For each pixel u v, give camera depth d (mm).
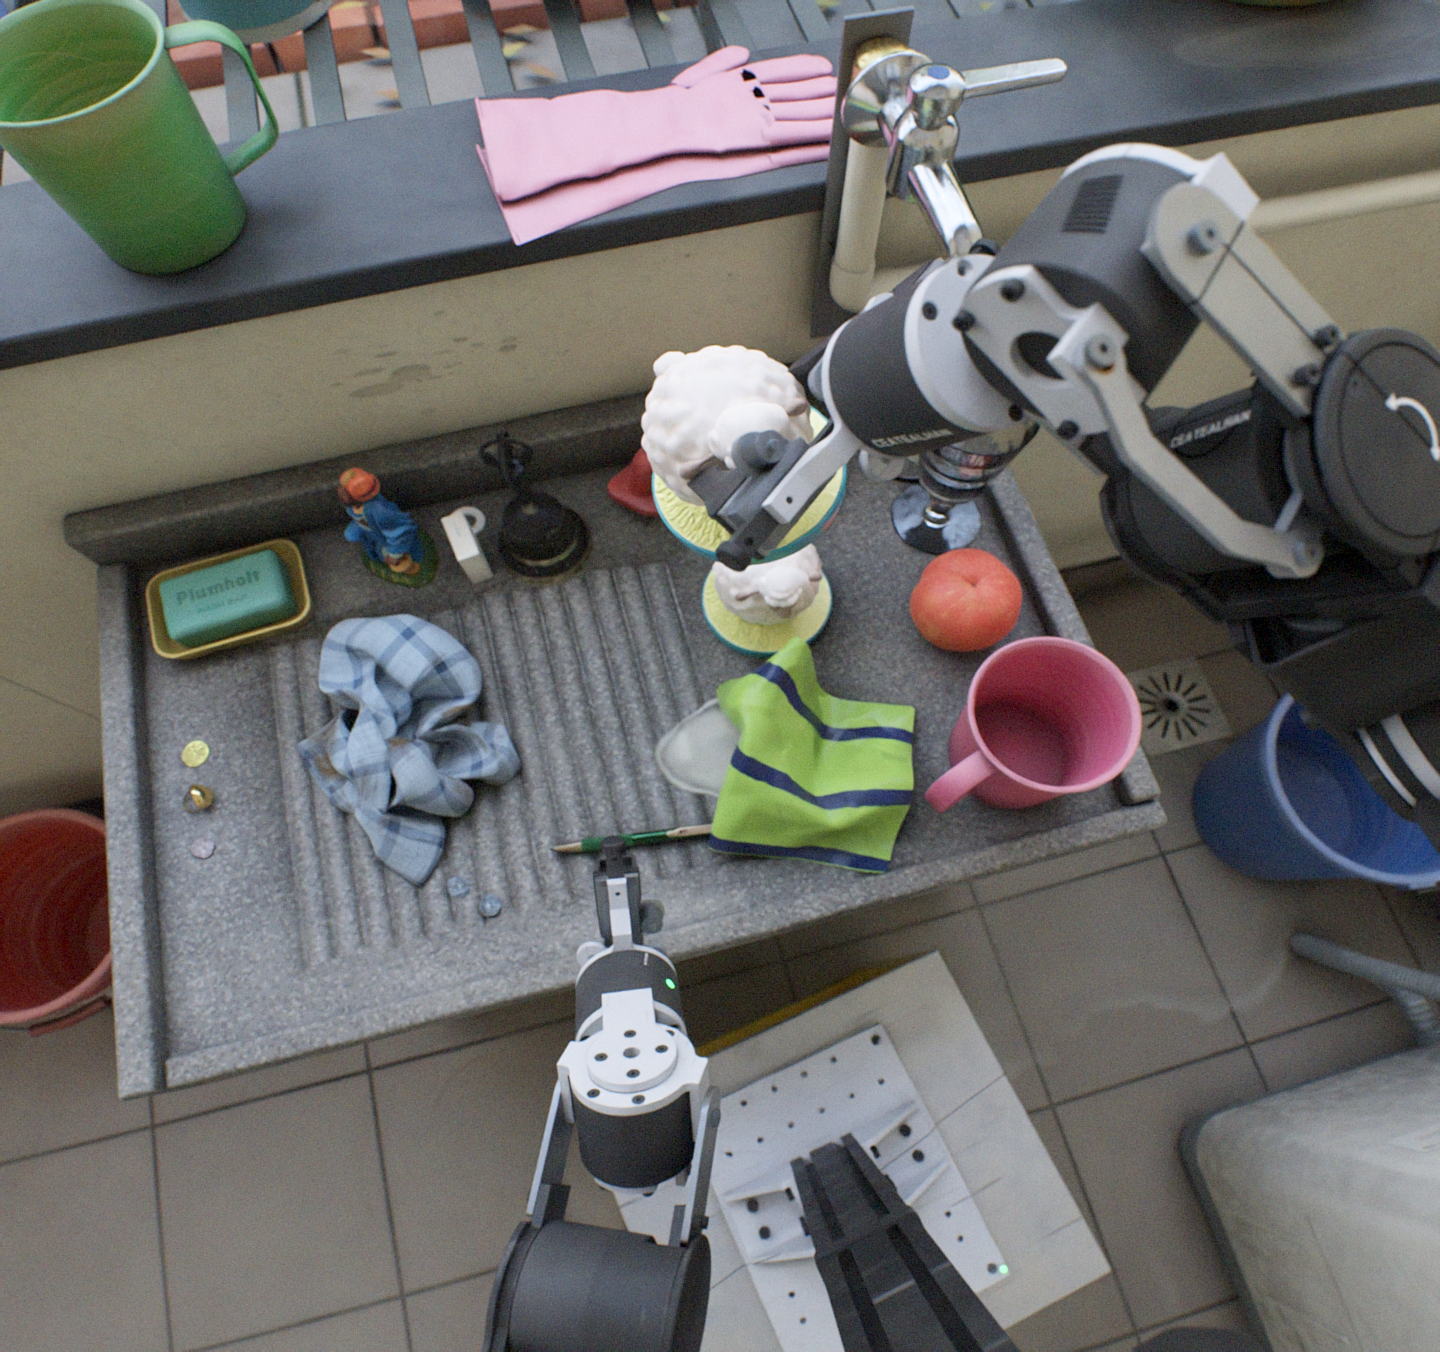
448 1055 1257
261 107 1922
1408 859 1178
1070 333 215
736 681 674
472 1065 1253
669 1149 392
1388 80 630
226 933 647
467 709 690
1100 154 232
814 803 646
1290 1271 968
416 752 650
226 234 553
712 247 627
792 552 475
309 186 581
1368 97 632
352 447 725
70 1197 1184
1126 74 628
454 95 1938
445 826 678
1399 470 228
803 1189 670
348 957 642
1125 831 670
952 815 685
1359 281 873
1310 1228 908
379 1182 1197
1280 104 620
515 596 749
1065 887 1351
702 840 676
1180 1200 1198
